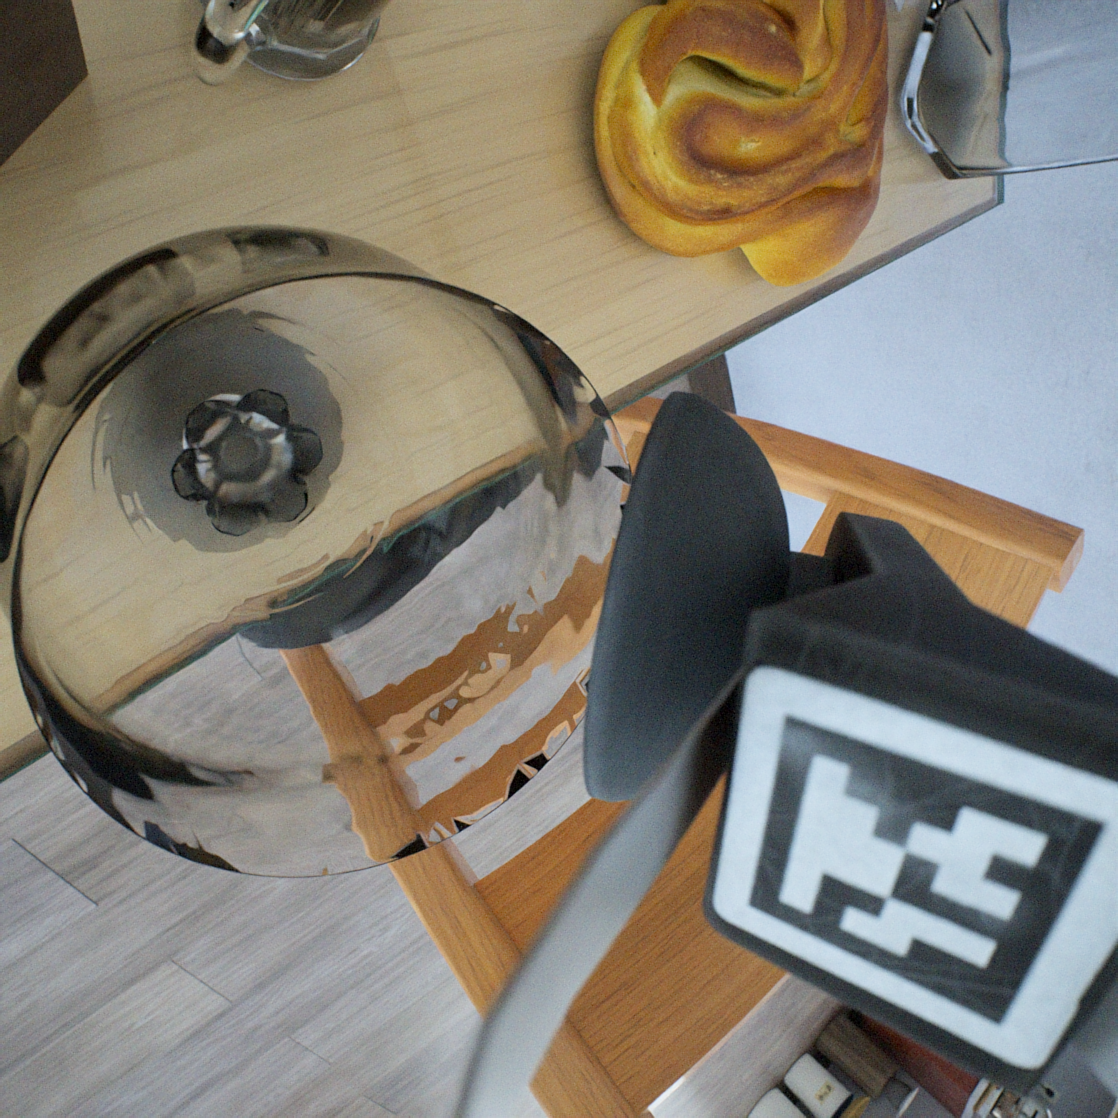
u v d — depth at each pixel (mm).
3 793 785
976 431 821
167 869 953
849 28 195
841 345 932
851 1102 3309
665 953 302
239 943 1068
